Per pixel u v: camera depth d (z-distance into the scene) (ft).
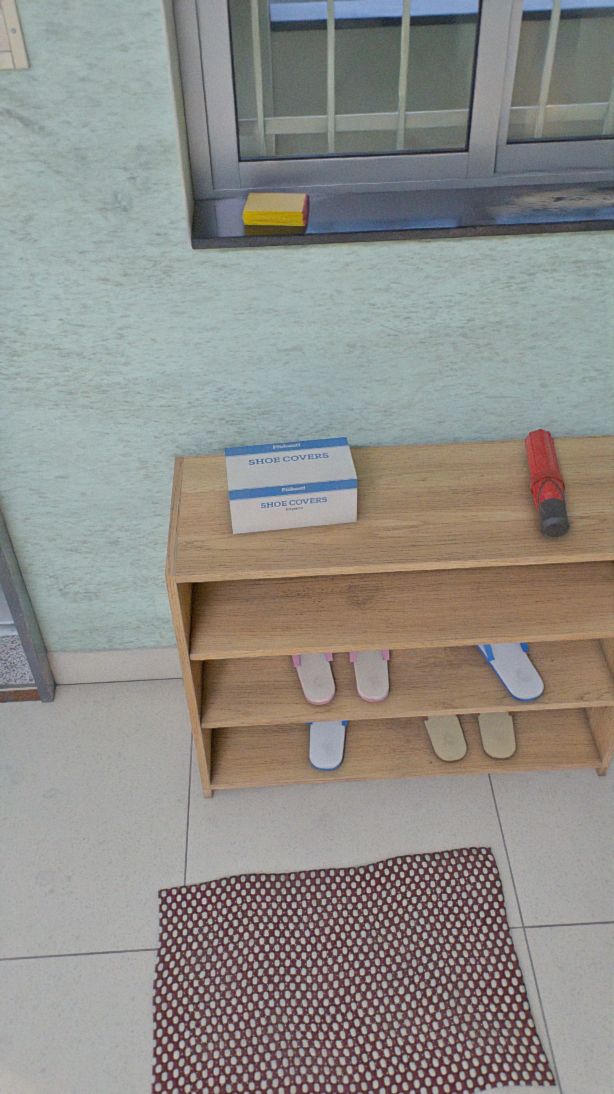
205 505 5.072
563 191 4.803
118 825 5.936
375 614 5.305
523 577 5.494
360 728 6.253
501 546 4.780
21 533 5.817
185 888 5.599
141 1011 5.109
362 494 5.109
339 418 5.347
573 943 5.326
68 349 4.958
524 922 5.420
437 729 6.173
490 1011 5.055
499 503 5.027
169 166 4.337
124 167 4.330
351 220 4.614
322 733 6.171
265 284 4.761
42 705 6.646
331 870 5.660
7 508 5.675
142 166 4.331
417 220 4.596
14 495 5.610
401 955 5.283
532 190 4.823
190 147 4.674
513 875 5.631
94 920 5.488
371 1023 5.024
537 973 5.209
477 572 5.534
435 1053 4.909
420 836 5.830
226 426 5.345
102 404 5.202
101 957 5.328
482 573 5.527
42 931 5.448
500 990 5.131
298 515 4.864
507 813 5.934
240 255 4.648
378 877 5.620
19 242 4.548
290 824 5.912
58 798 6.090
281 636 5.200
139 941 5.391
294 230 4.547
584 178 4.884
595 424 5.470
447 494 5.092
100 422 5.283
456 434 5.467
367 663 5.789
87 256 4.613
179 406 5.237
